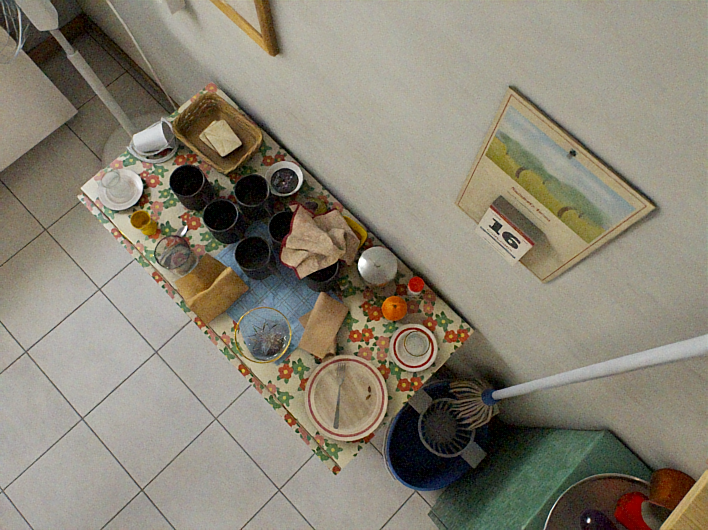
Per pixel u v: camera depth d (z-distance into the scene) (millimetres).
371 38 730
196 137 1432
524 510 1159
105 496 1909
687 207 522
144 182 1411
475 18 553
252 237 1280
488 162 724
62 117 2138
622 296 723
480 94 637
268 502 1903
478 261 1009
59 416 1978
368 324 1317
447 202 924
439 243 1096
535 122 590
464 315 1325
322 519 1890
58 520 1889
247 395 1996
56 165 2230
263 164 1424
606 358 897
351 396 1260
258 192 1396
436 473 1848
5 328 2061
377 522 1888
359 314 1323
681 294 626
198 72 1580
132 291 2096
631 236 617
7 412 1982
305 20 838
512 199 747
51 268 2119
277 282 1342
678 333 688
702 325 639
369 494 1911
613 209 598
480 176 767
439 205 959
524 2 492
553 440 1361
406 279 1345
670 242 576
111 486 1917
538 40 511
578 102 529
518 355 1233
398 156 940
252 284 1341
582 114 537
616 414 1044
